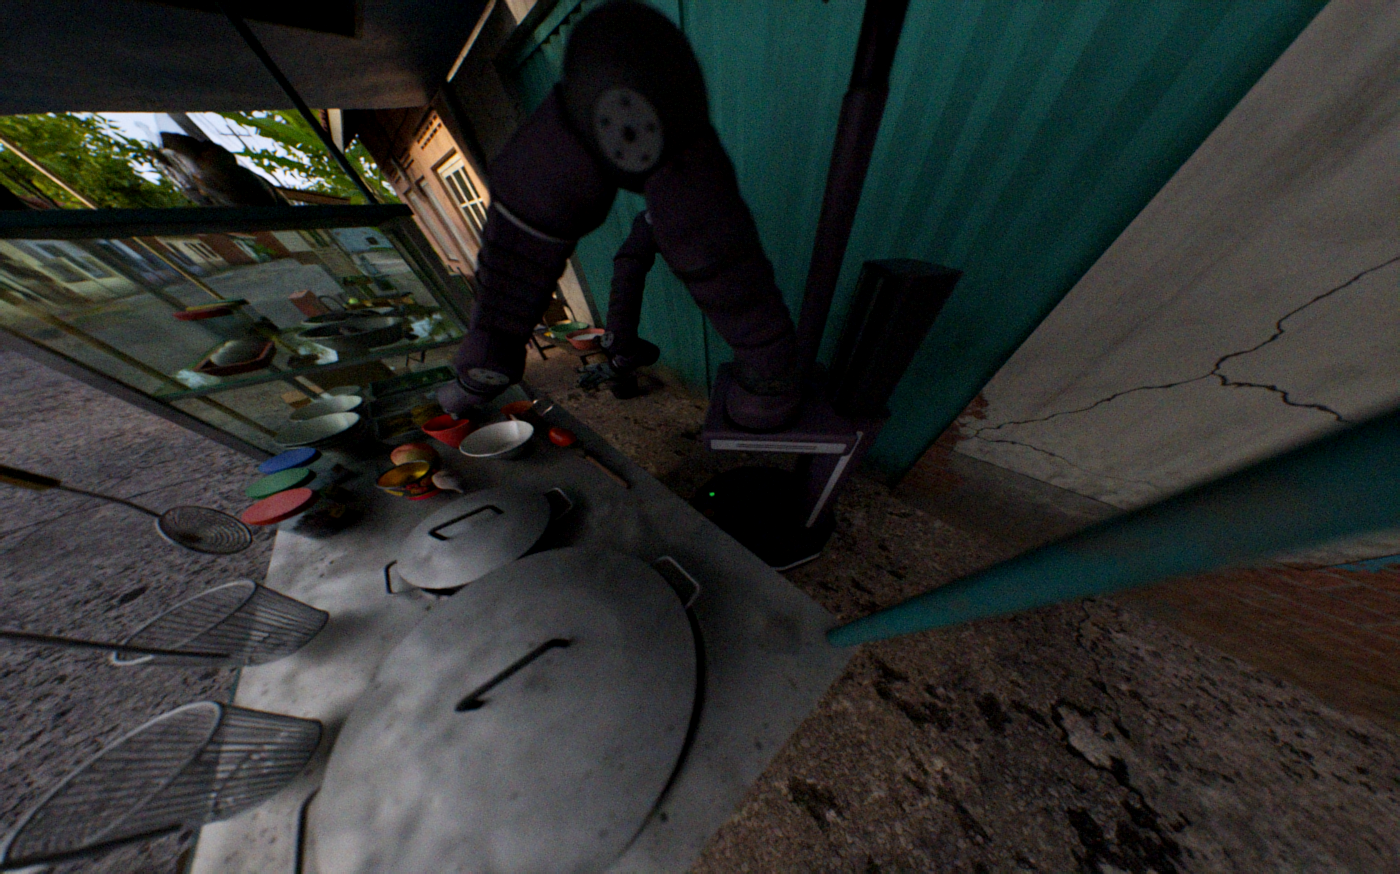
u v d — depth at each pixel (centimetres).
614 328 66.2
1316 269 52.6
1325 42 43.0
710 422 64.7
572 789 25.1
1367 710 82.0
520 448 70.4
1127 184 62.8
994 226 79.5
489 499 56.4
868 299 53.9
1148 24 53.0
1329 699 86.0
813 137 94.8
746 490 135.4
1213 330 63.1
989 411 101.1
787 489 129.8
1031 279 81.2
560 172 21.8
